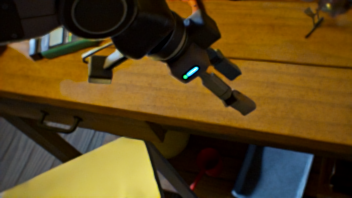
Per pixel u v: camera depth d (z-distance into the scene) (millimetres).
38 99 918
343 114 666
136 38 345
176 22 368
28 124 1226
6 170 1969
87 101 847
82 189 947
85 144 1899
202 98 764
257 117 711
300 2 810
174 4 906
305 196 1366
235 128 721
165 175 1121
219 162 1428
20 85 932
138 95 814
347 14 756
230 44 805
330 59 721
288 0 816
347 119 660
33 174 1908
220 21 841
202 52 392
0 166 1992
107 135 1720
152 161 956
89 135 1917
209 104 753
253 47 785
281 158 1438
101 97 841
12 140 2053
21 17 302
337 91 688
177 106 773
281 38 775
